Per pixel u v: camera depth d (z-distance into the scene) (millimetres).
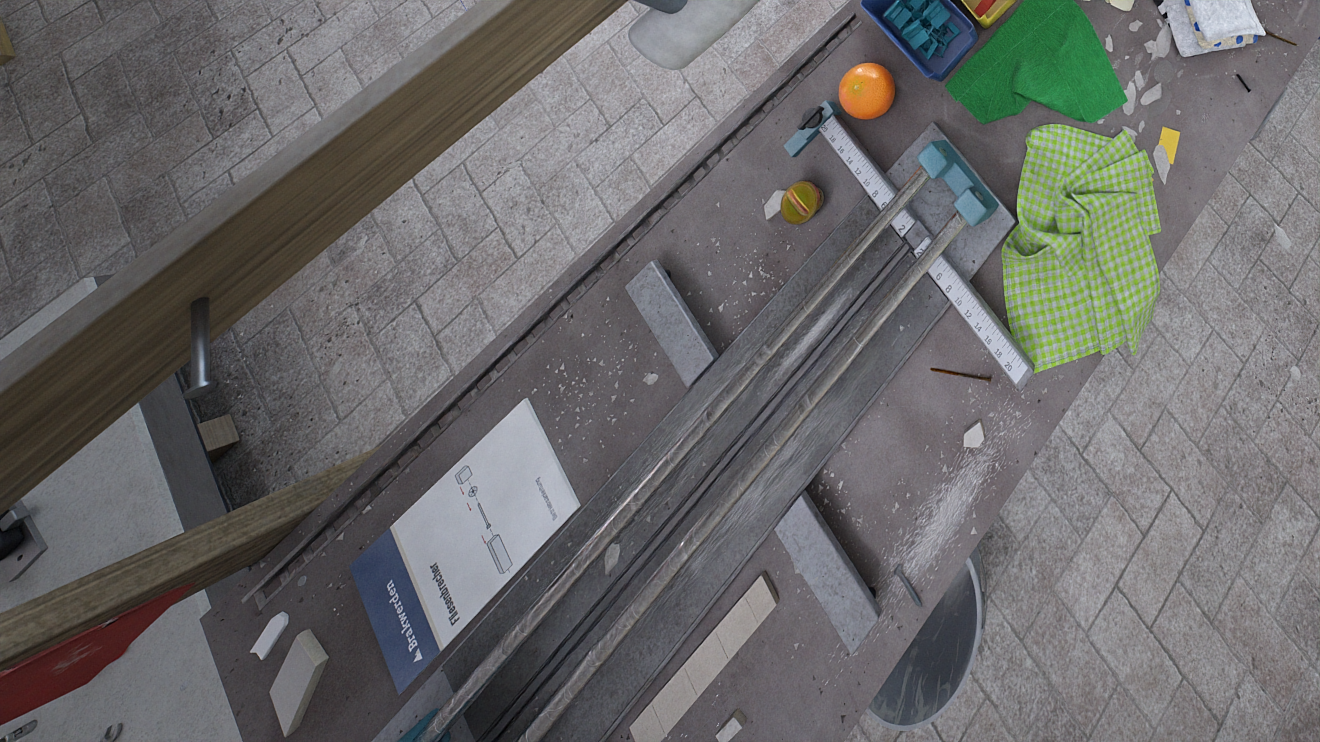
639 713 496
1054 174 664
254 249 317
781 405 551
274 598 508
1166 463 1228
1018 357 567
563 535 508
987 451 576
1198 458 1234
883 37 722
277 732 479
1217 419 1262
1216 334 1321
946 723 1065
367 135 327
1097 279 627
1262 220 1416
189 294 305
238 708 483
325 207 335
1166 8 738
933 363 601
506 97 387
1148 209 665
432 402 564
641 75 1453
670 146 1397
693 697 496
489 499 537
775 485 529
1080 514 1188
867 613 501
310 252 345
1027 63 710
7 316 1201
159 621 957
